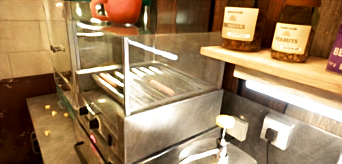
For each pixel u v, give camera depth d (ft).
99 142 2.385
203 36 3.145
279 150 2.483
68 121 3.934
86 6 5.003
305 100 1.499
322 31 1.960
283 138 2.276
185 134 2.422
